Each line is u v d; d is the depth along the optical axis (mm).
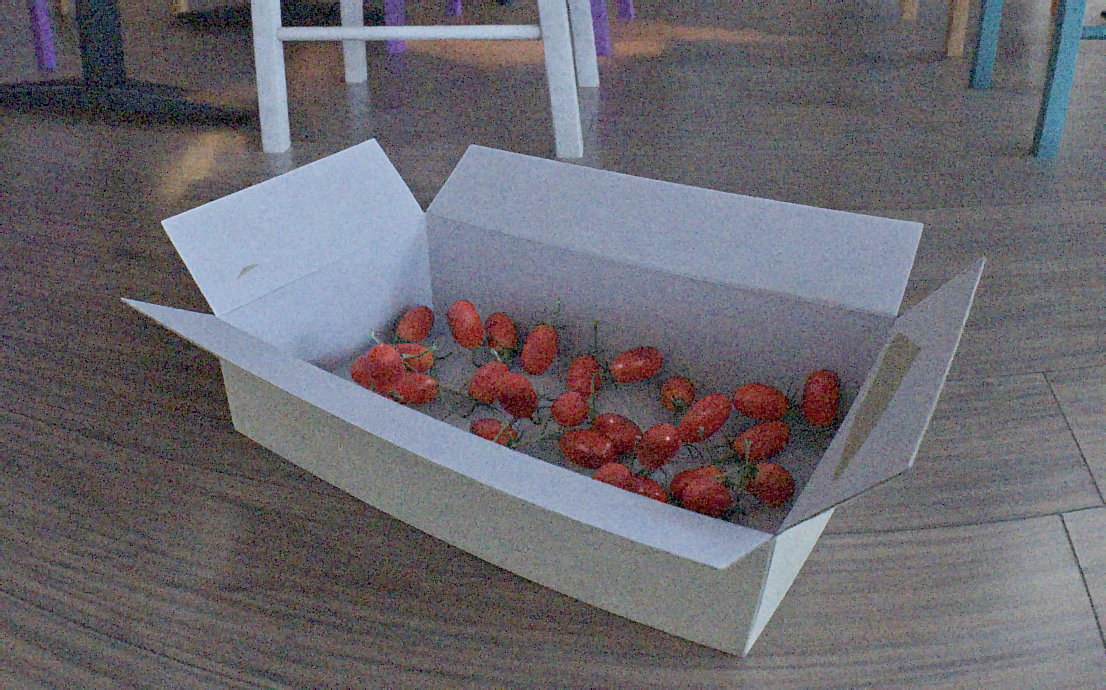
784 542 375
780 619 400
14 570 446
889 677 334
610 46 1752
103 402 657
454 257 782
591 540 427
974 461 500
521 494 362
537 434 616
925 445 532
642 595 411
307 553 493
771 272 611
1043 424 517
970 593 379
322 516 531
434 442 425
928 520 454
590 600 436
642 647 397
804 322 584
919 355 434
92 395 666
